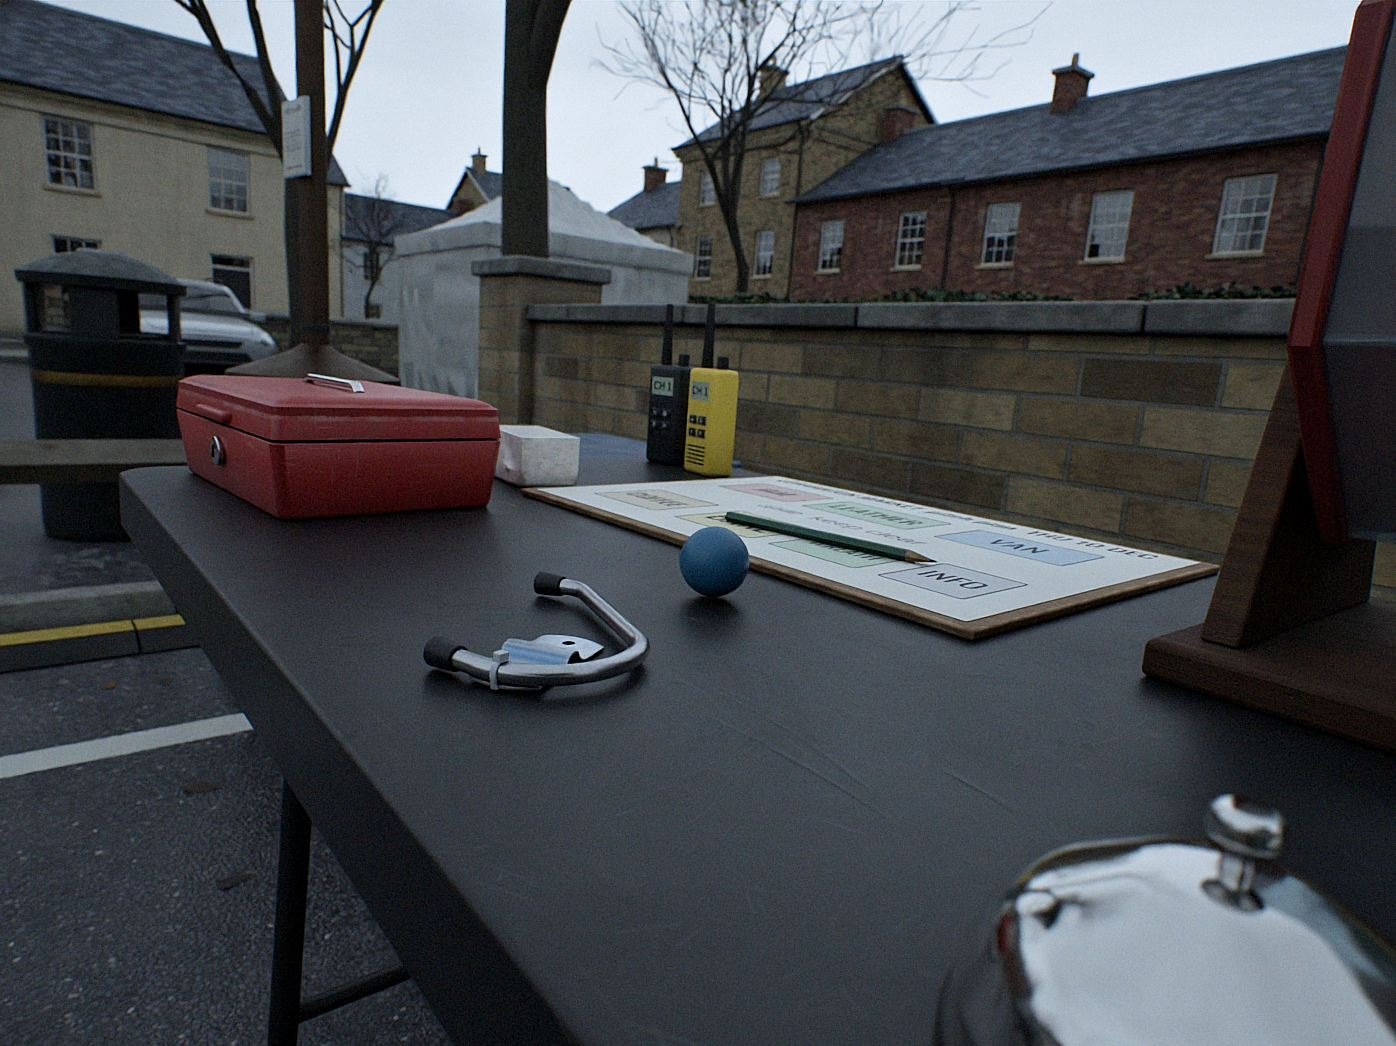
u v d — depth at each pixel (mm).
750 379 2192
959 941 200
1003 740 312
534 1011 179
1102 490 1511
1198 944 131
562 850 225
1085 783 283
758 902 209
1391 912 225
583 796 252
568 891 208
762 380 2158
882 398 1870
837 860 229
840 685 354
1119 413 1480
